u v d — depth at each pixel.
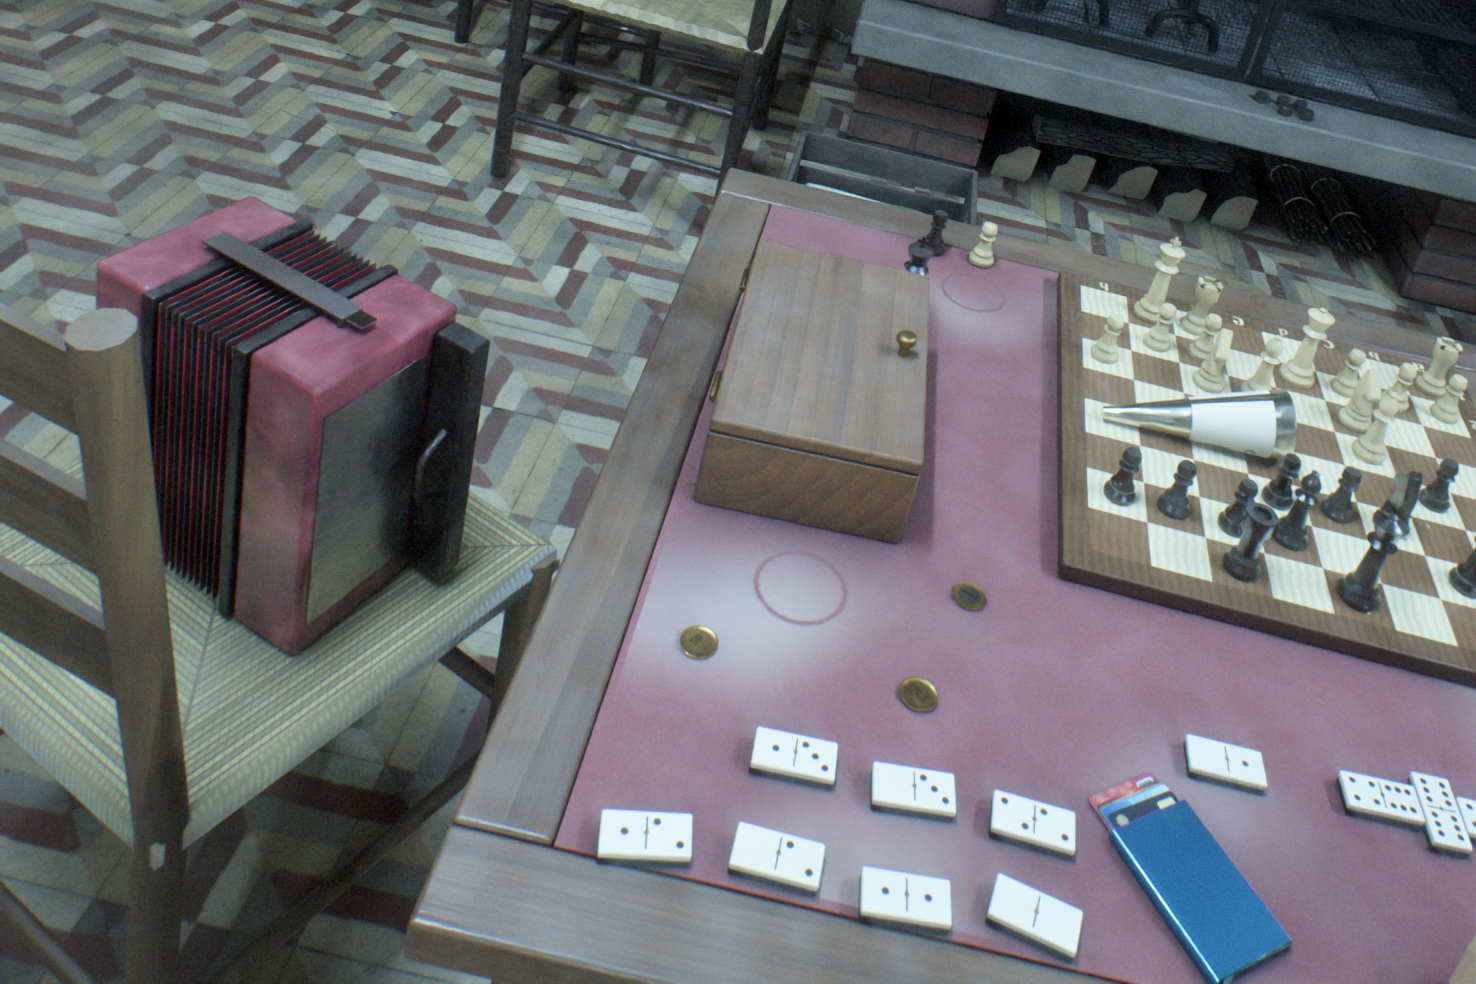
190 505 1.089
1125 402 1.135
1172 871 0.747
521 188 2.626
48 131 2.451
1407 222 3.087
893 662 0.848
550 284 2.360
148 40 2.839
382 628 1.116
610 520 0.904
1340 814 0.817
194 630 1.079
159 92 2.658
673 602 0.853
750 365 0.974
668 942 0.659
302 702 1.039
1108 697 0.860
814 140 2.797
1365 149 2.717
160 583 0.832
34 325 0.776
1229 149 3.191
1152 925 0.724
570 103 2.995
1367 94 2.833
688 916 0.673
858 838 0.733
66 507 0.824
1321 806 0.819
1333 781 0.838
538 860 0.682
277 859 1.364
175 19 2.949
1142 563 0.959
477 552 1.212
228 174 2.452
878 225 1.343
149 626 0.835
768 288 1.070
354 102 3.024
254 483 1.035
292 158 2.546
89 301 2.060
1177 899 0.732
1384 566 1.014
